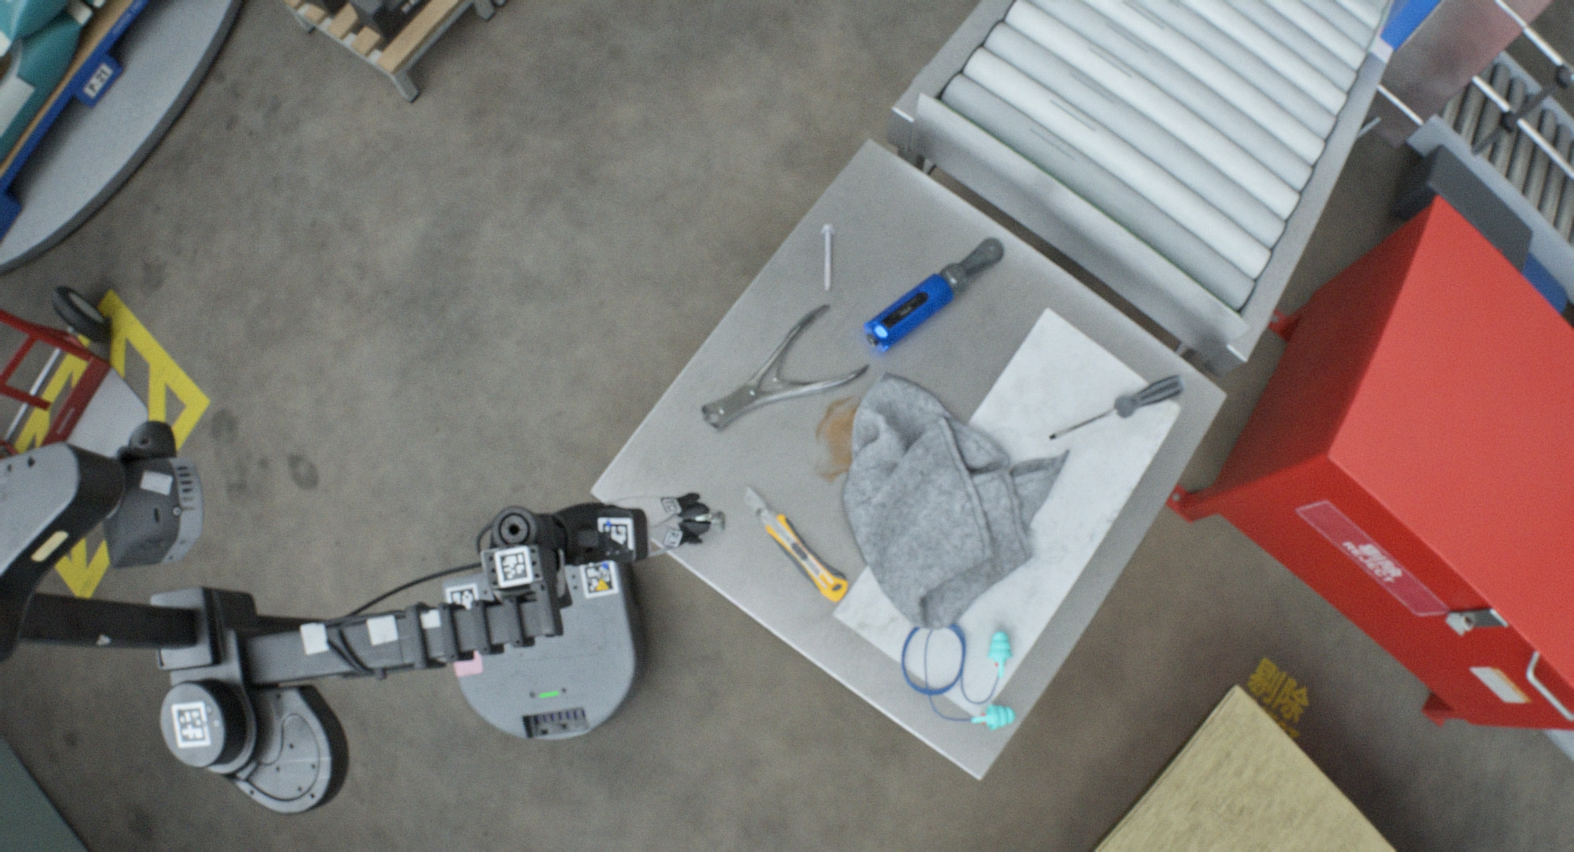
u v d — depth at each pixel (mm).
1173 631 1841
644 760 1807
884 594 1167
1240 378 1947
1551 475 1230
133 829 1760
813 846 1769
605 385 1960
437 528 1904
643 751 1811
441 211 2047
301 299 2012
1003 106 1294
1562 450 1238
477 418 1950
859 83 2095
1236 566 1865
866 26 2128
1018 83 1301
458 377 1968
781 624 1174
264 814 1777
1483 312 1288
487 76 2118
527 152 2072
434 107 2104
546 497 1915
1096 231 1202
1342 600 1624
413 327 1993
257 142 2103
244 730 793
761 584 1184
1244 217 1266
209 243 2049
